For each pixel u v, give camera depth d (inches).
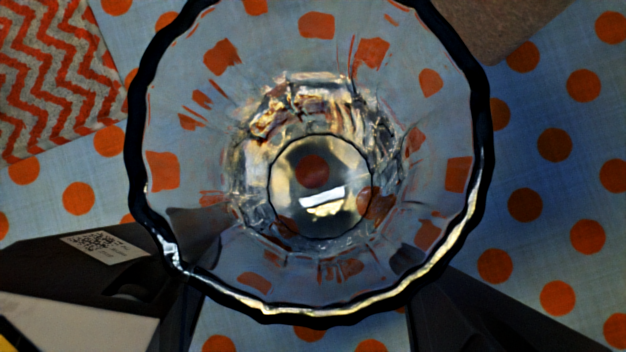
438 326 3.45
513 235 10.42
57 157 10.98
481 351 2.81
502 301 3.62
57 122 10.87
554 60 10.65
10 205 10.95
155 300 2.33
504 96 10.64
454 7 9.51
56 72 10.96
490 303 3.50
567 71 10.62
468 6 9.08
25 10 11.10
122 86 10.87
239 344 10.50
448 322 3.30
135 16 11.14
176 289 2.52
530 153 10.53
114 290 2.48
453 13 9.72
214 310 10.58
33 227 10.89
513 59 10.70
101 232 3.11
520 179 10.50
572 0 7.02
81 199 10.88
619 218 10.35
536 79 10.64
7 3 11.13
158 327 2.07
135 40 11.10
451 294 3.51
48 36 11.03
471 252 10.43
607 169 10.43
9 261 2.39
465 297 3.51
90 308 2.02
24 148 10.86
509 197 10.48
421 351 3.75
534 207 10.44
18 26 11.08
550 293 10.30
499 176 10.52
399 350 10.35
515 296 10.32
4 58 11.03
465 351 3.01
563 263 10.33
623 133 10.47
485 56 10.09
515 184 10.50
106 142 10.96
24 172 10.99
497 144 10.57
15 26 11.08
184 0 11.12
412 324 4.06
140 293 2.37
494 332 3.10
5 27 11.09
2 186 10.99
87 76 10.92
